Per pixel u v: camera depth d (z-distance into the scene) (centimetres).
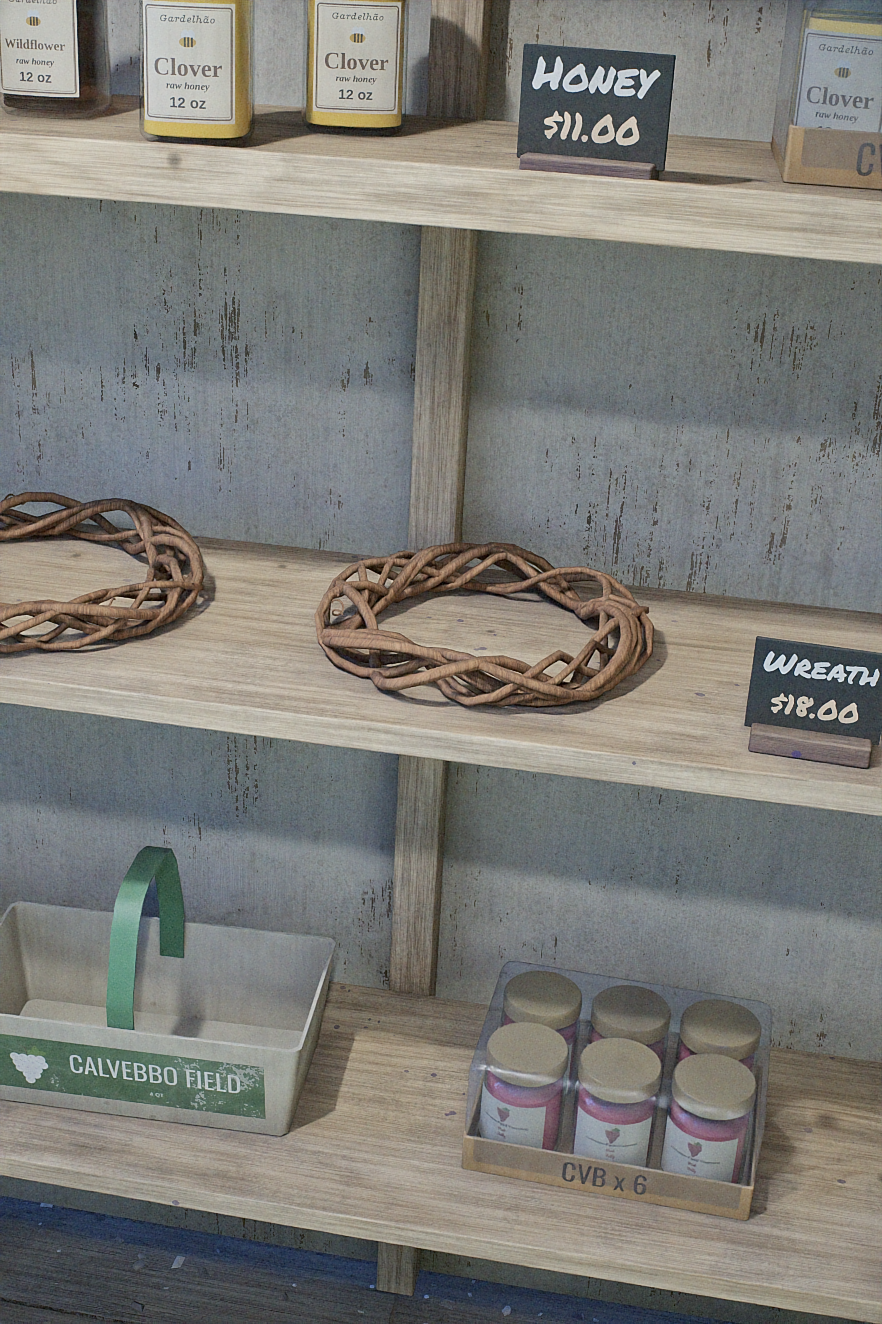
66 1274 180.8
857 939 154.2
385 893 161.4
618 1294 176.9
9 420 148.2
